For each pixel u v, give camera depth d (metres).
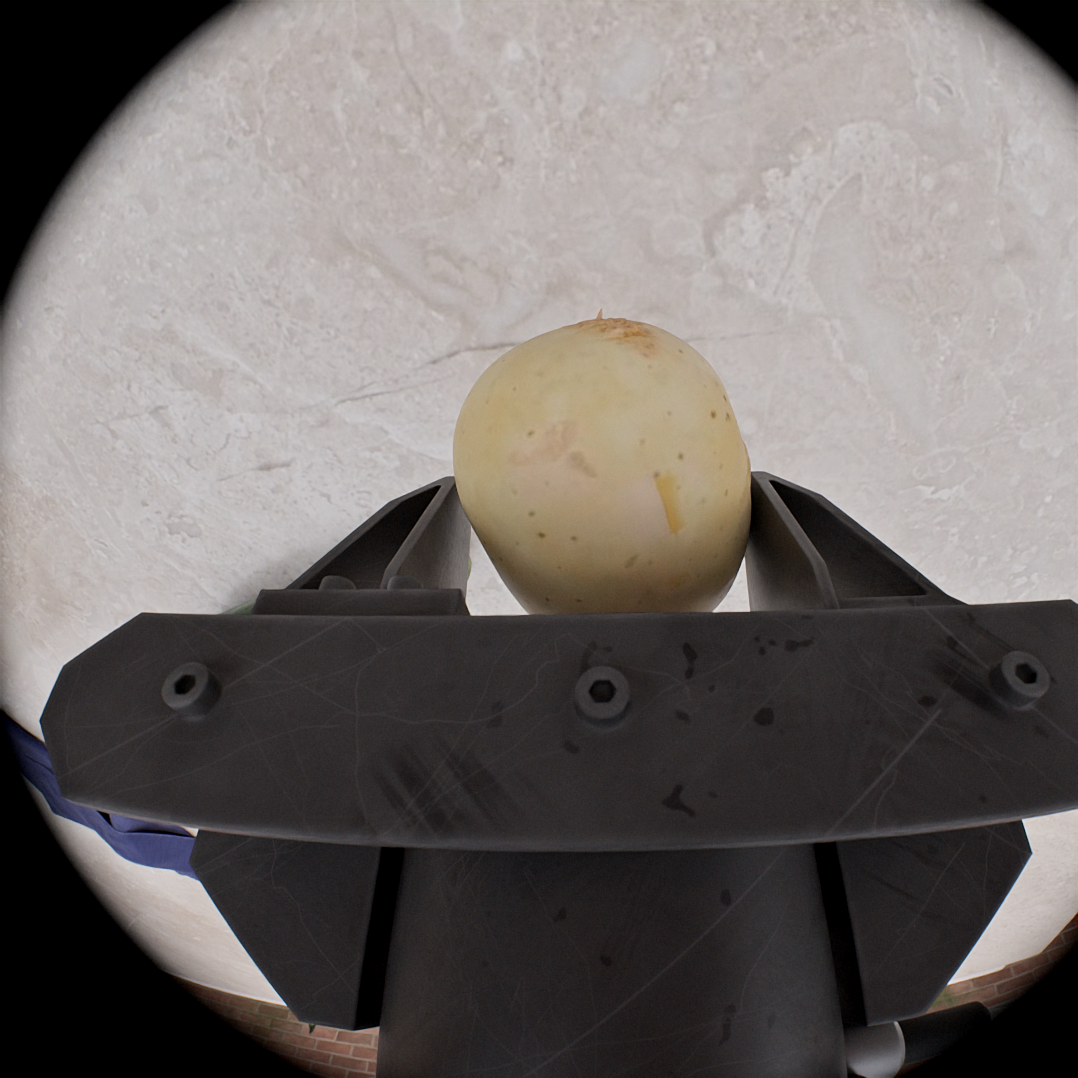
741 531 0.107
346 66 0.179
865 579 0.104
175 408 0.244
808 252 0.211
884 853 0.066
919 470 0.257
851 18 0.169
